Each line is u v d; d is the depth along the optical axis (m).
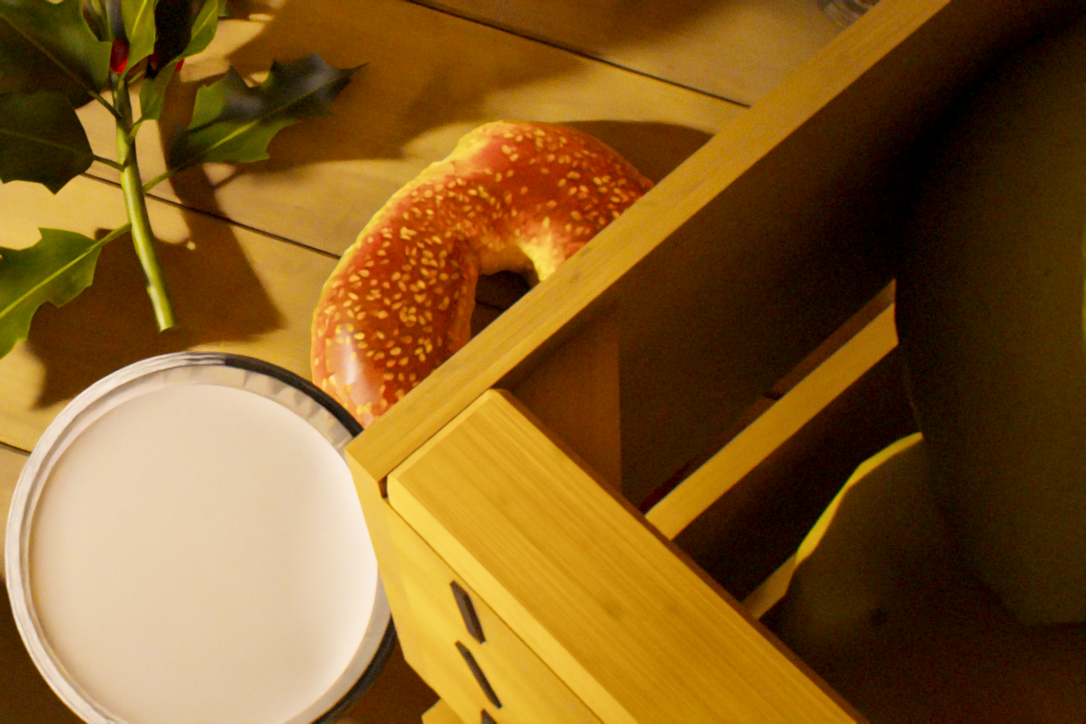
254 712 0.315
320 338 0.415
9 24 0.419
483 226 0.417
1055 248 0.189
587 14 0.455
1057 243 0.189
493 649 0.182
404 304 0.408
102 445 0.328
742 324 0.218
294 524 0.324
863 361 0.272
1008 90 0.203
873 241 0.230
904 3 0.191
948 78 0.206
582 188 0.418
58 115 0.429
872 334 0.275
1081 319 0.187
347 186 0.444
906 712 0.223
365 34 0.455
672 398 0.219
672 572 0.162
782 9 0.454
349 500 0.324
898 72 0.194
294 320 0.435
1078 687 0.213
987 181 0.197
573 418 0.180
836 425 0.282
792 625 0.245
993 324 0.193
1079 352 0.186
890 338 0.274
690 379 0.219
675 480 0.402
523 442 0.172
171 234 0.442
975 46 0.205
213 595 0.320
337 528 0.323
